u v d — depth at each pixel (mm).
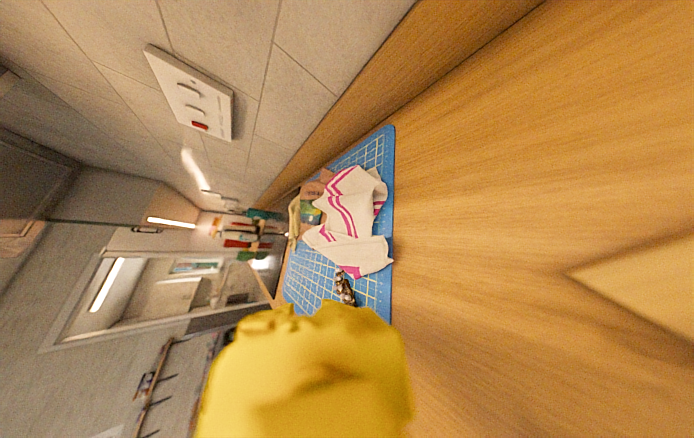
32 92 258
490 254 106
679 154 67
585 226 80
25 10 156
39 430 1220
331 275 244
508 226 103
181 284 3391
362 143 279
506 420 84
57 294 1331
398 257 162
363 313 76
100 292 2192
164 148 408
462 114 149
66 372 1316
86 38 176
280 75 200
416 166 175
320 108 246
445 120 161
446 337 113
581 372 71
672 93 72
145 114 289
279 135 320
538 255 90
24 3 151
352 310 76
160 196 727
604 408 65
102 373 1424
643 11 84
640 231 69
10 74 223
